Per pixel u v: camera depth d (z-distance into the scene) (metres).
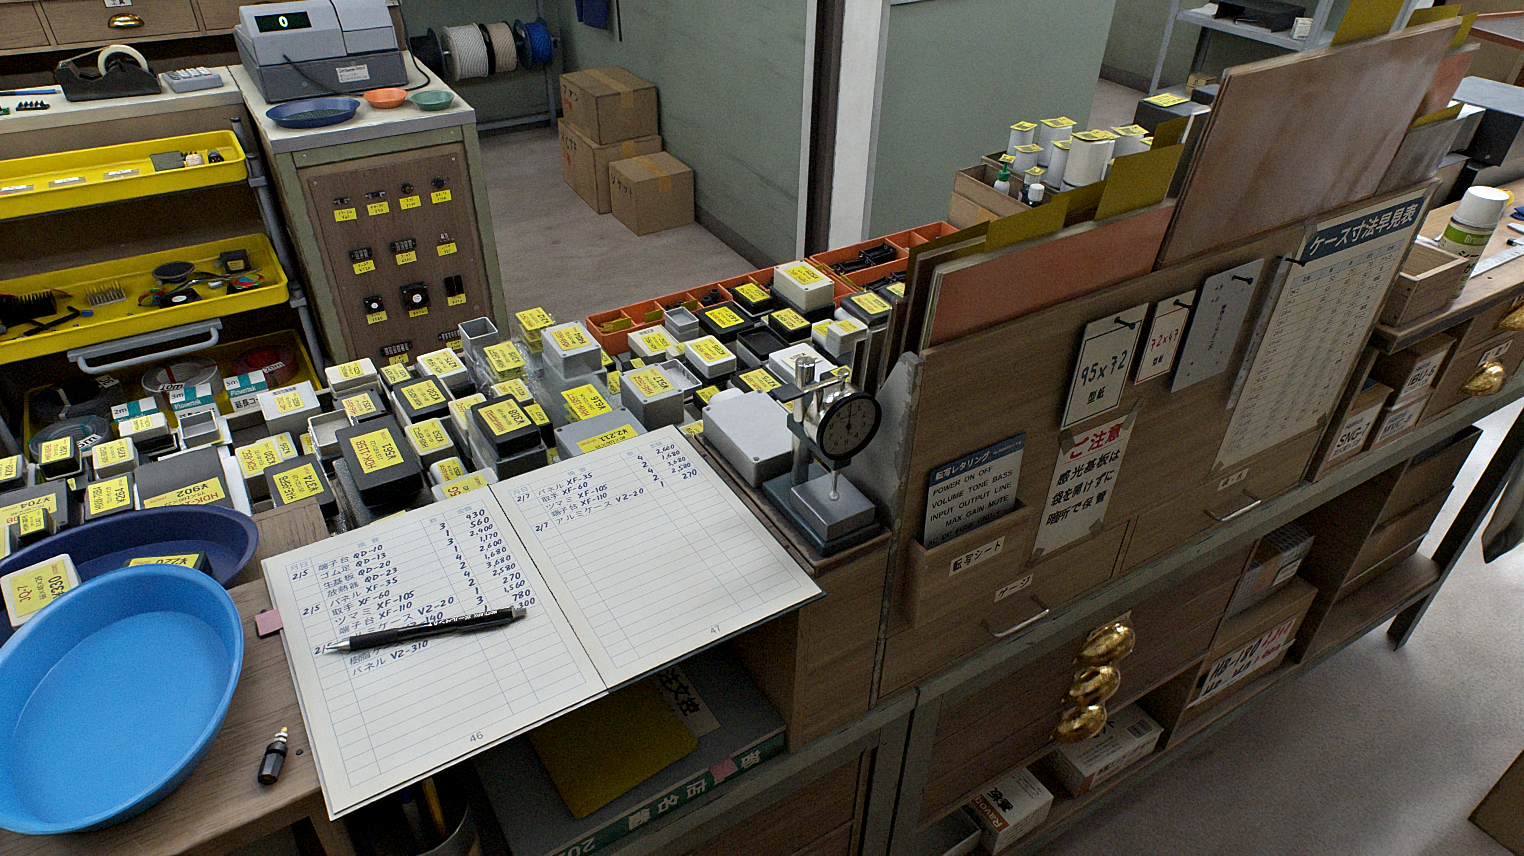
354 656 0.677
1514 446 1.713
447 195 2.354
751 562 0.757
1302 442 1.160
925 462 0.770
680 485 0.833
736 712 0.889
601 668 0.671
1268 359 0.994
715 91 3.218
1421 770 1.761
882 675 0.916
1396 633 2.006
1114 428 0.901
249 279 2.307
